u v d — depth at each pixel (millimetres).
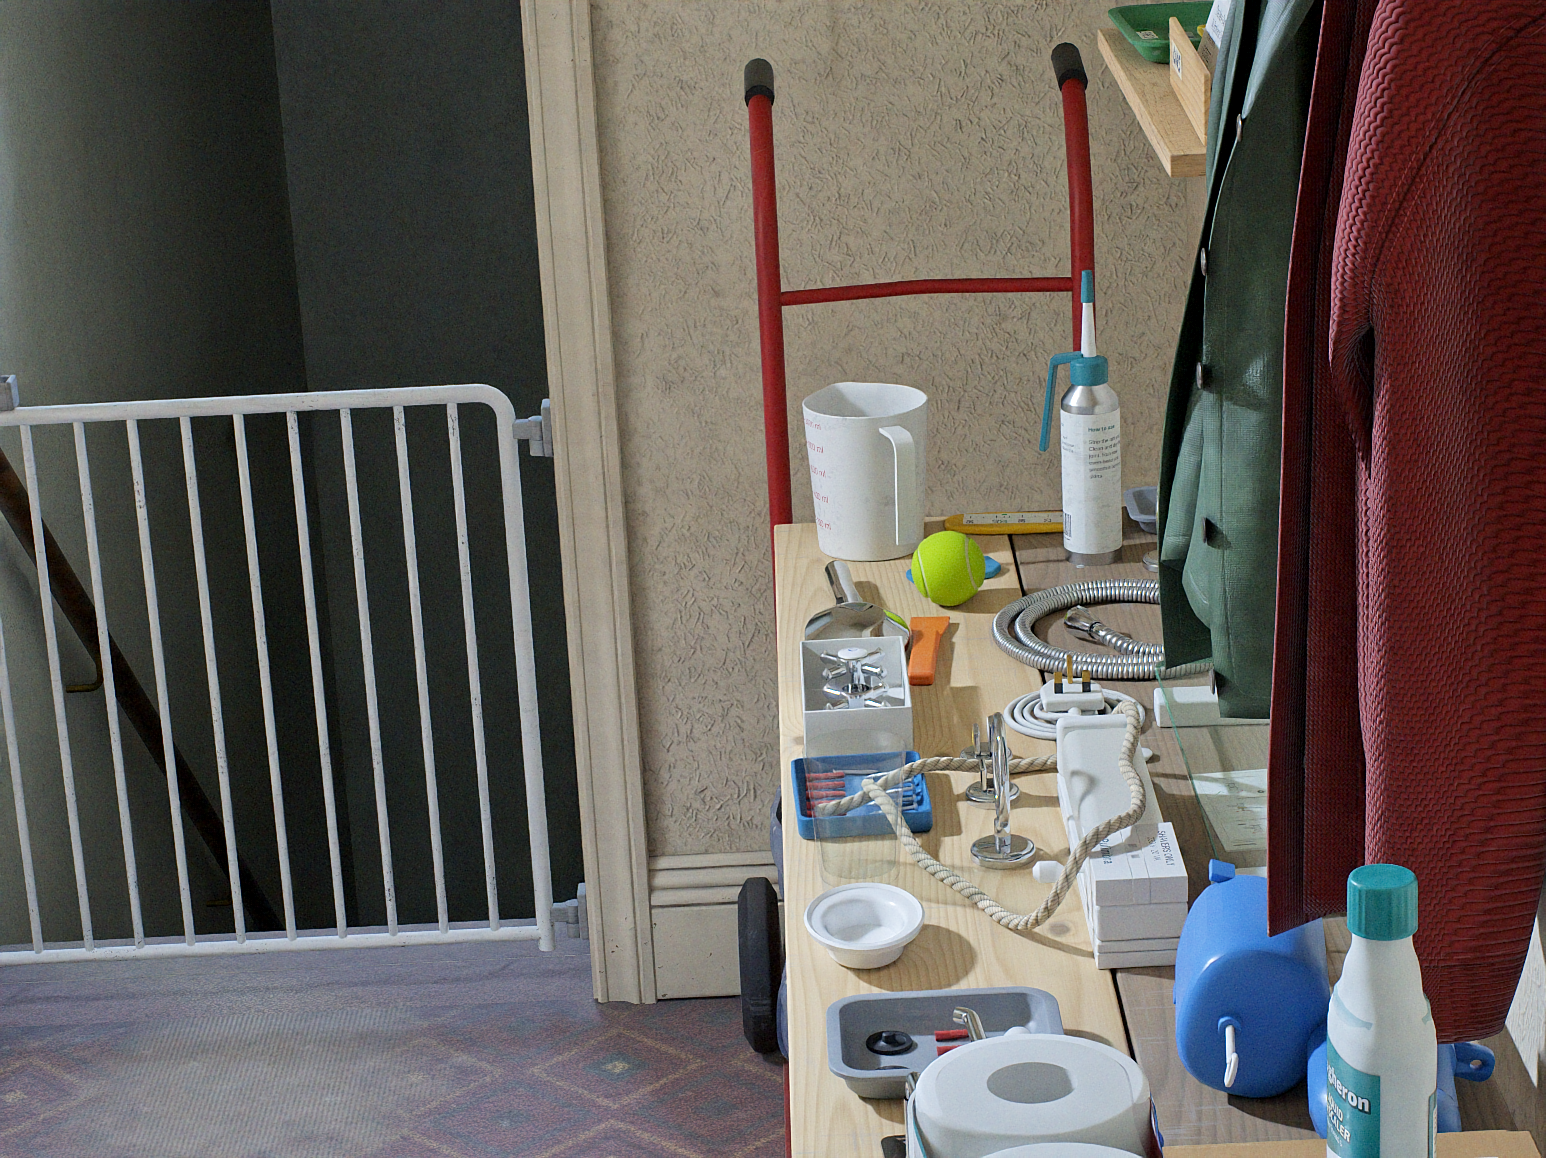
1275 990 2165
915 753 2743
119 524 5992
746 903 4002
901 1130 2185
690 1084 4008
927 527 3347
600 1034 4144
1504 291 1910
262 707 7460
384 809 4186
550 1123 3934
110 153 6079
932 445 4020
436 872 4213
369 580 8561
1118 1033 2298
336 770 8573
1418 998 1799
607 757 4126
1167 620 2515
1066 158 3717
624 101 3888
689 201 3925
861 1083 2213
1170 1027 2303
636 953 4198
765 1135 3881
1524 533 1938
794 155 3910
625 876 4166
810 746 2772
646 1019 4176
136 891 4218
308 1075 4079
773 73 3813
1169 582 2506
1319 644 2033
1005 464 4028
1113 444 3183
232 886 4216
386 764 8716
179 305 6692
